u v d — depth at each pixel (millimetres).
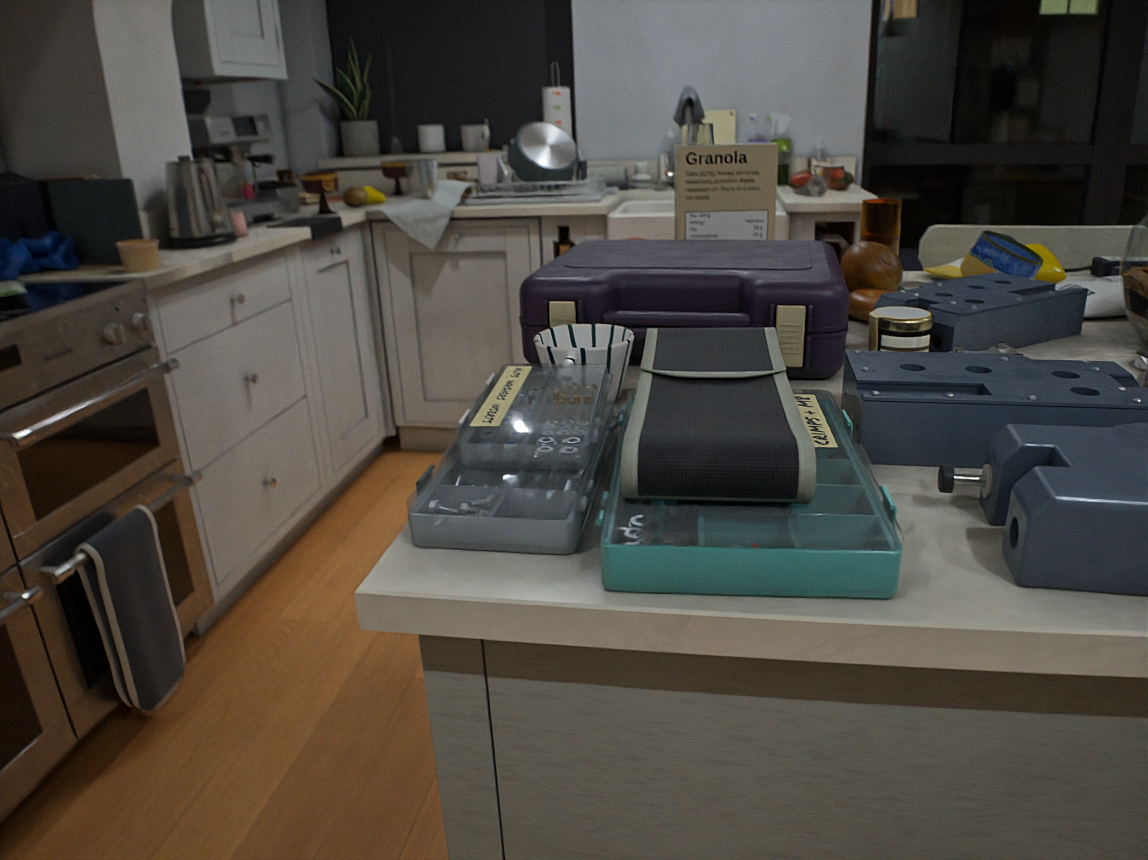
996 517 564
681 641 495
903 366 736
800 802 553
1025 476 510
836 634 476
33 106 1982
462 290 2882
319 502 2690
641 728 553
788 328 850
